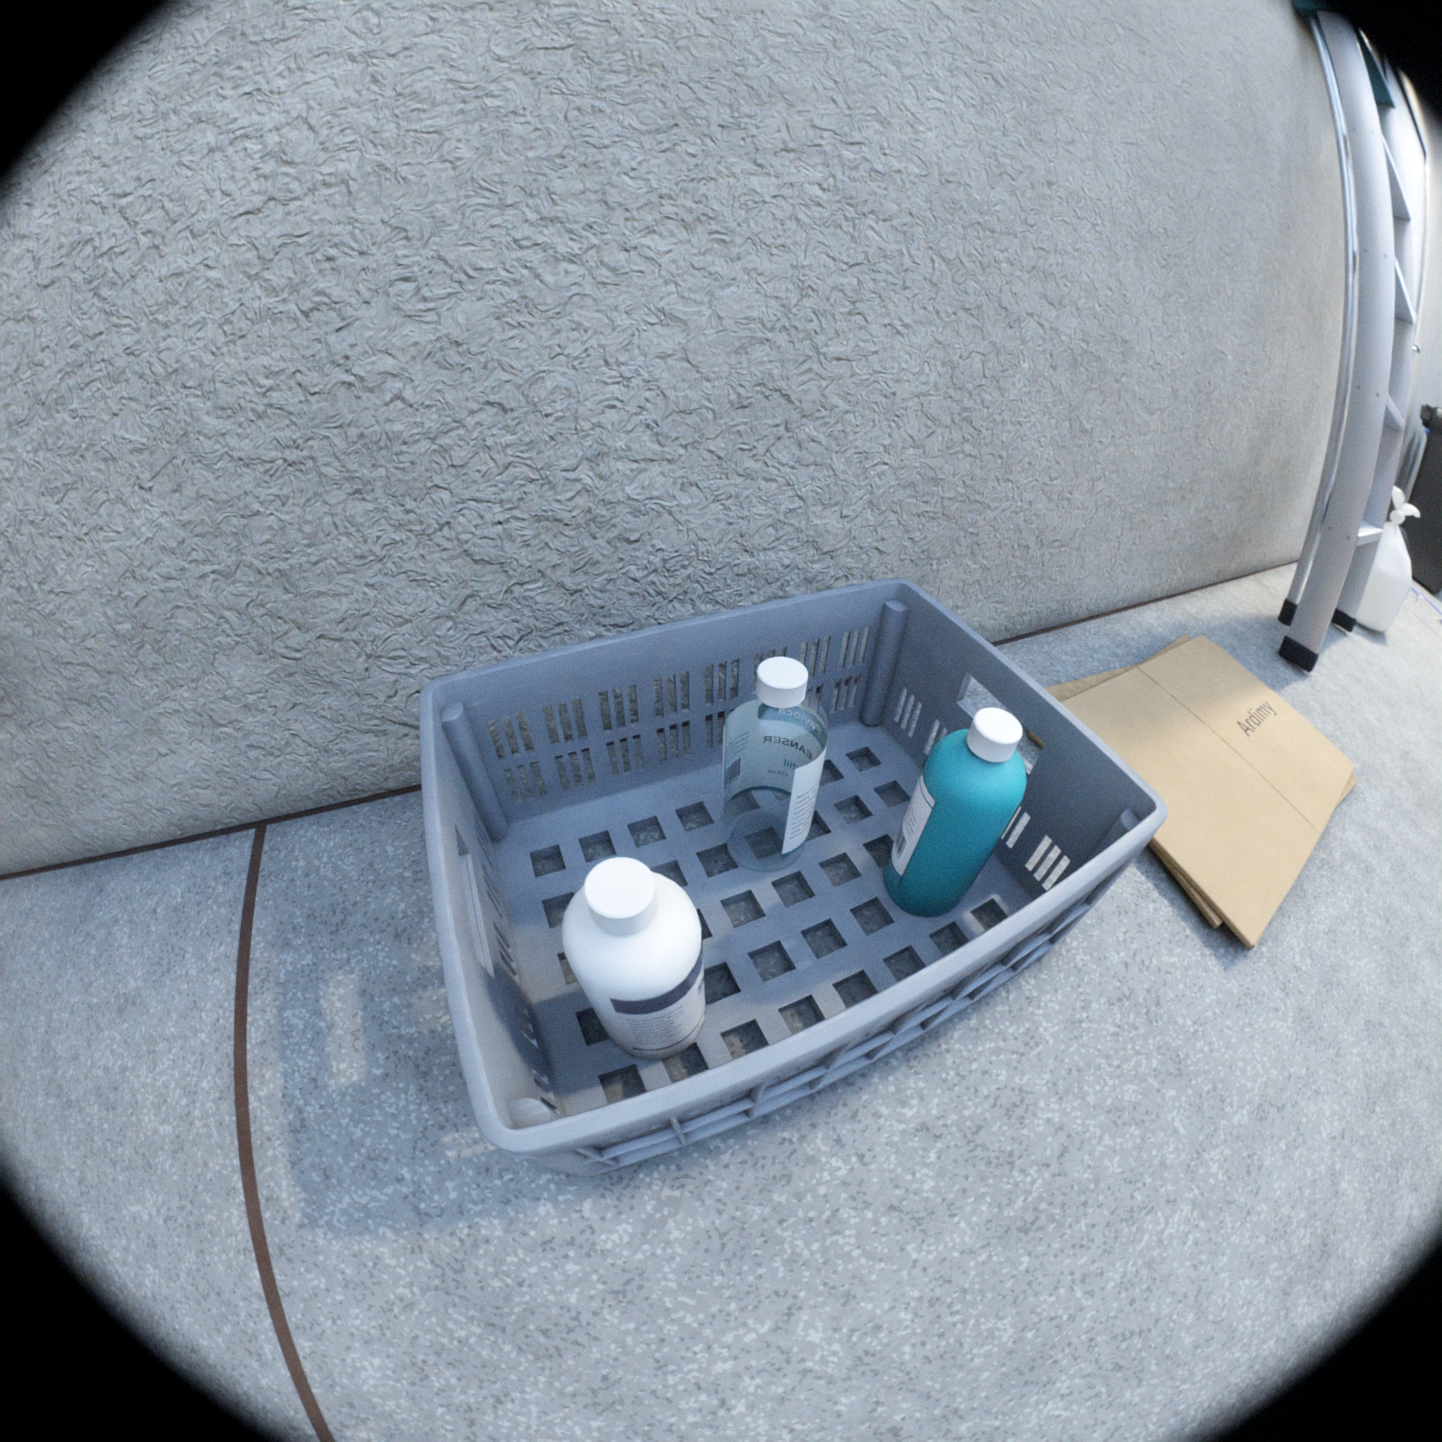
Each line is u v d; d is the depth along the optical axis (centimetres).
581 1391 13.8
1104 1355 12.8
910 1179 26.2
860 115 28.1
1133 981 36.0
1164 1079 28.9
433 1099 28.2
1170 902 41.4
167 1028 25.3
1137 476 64.8
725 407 40.5
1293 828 43.8
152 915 32.5
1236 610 88.4
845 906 41.5
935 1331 17.4
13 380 12.3
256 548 31.2
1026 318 44.2
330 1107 25.7
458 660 44.2
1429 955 28.5
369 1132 25.2
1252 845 42.7
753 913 42.2
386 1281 17.0
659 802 48.8
